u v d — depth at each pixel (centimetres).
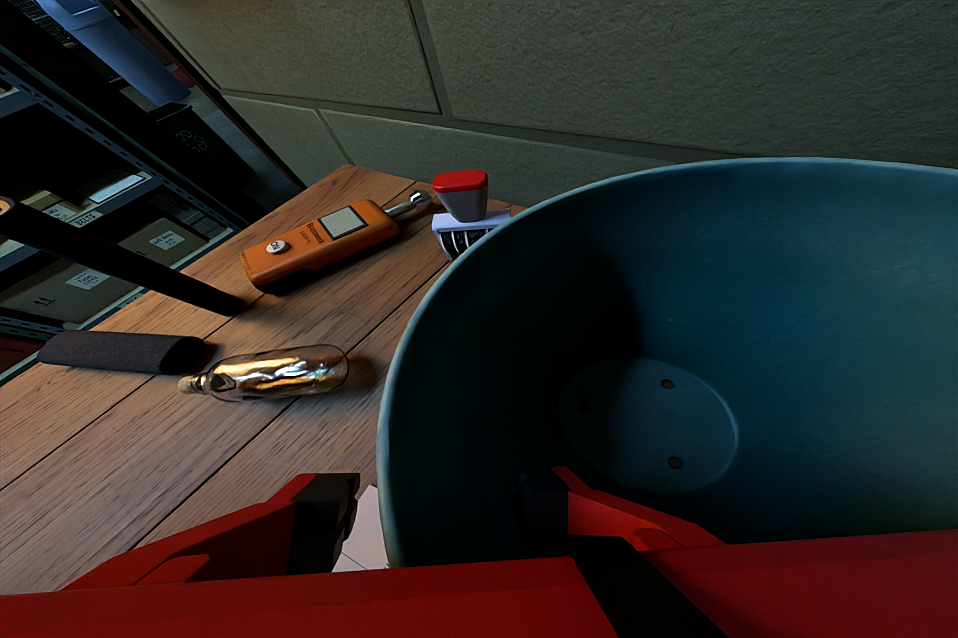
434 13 20.7
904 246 9.2
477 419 10.9
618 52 17.7
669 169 9.1
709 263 12.6
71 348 22.4
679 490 13.5
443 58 23.3
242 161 203.2
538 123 24.3
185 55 41.3
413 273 24.1
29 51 83.2
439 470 7.6
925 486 9.4
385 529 5.0
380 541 14.5
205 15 32.2
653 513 5.7
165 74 323.2
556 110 22.6
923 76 13.2
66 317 130.5
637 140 21.7
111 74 415.7
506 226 8.7
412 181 31.3
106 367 21.5
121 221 140.8
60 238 15.2
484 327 11.4
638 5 15.5
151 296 27.6
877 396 11.0
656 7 15.3
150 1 34.7
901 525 9.3
